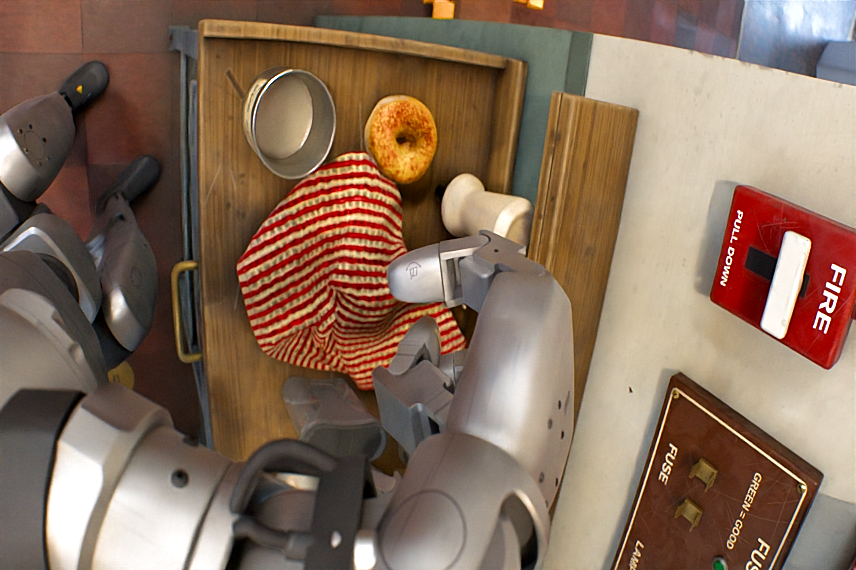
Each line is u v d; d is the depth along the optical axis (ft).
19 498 0.366
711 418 1.448
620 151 1.660
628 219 1.755
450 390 0.745
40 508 0.369
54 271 1.618
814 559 1.220
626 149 1.676
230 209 1.746
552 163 1.487
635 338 1.770
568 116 1.407
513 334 0.630
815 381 1.212
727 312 1.447
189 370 4.662
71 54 3.273
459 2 5.106
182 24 3.701
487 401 0.592
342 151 1.930
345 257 1.855
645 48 1.610
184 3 3.655
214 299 1.811
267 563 0.453
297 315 1.818
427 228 2.280
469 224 1.943
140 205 3.951
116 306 2.062
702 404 1.474
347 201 1.865
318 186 1.840
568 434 0.744
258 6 4.011
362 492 0.495
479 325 0.668
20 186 1.671
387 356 2.244
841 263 1.048
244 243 1.816
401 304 2.160
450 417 0.609
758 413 1.370
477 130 2.268
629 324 1.789
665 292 1.645
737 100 1.349
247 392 2.009
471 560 0.435
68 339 0.541
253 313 1.752
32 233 1.598
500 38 2.251
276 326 1.798
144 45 3.579
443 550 0.436
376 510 0.516
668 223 1.612
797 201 1.224
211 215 1.711
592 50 1.811
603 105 1.539
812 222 1.104
